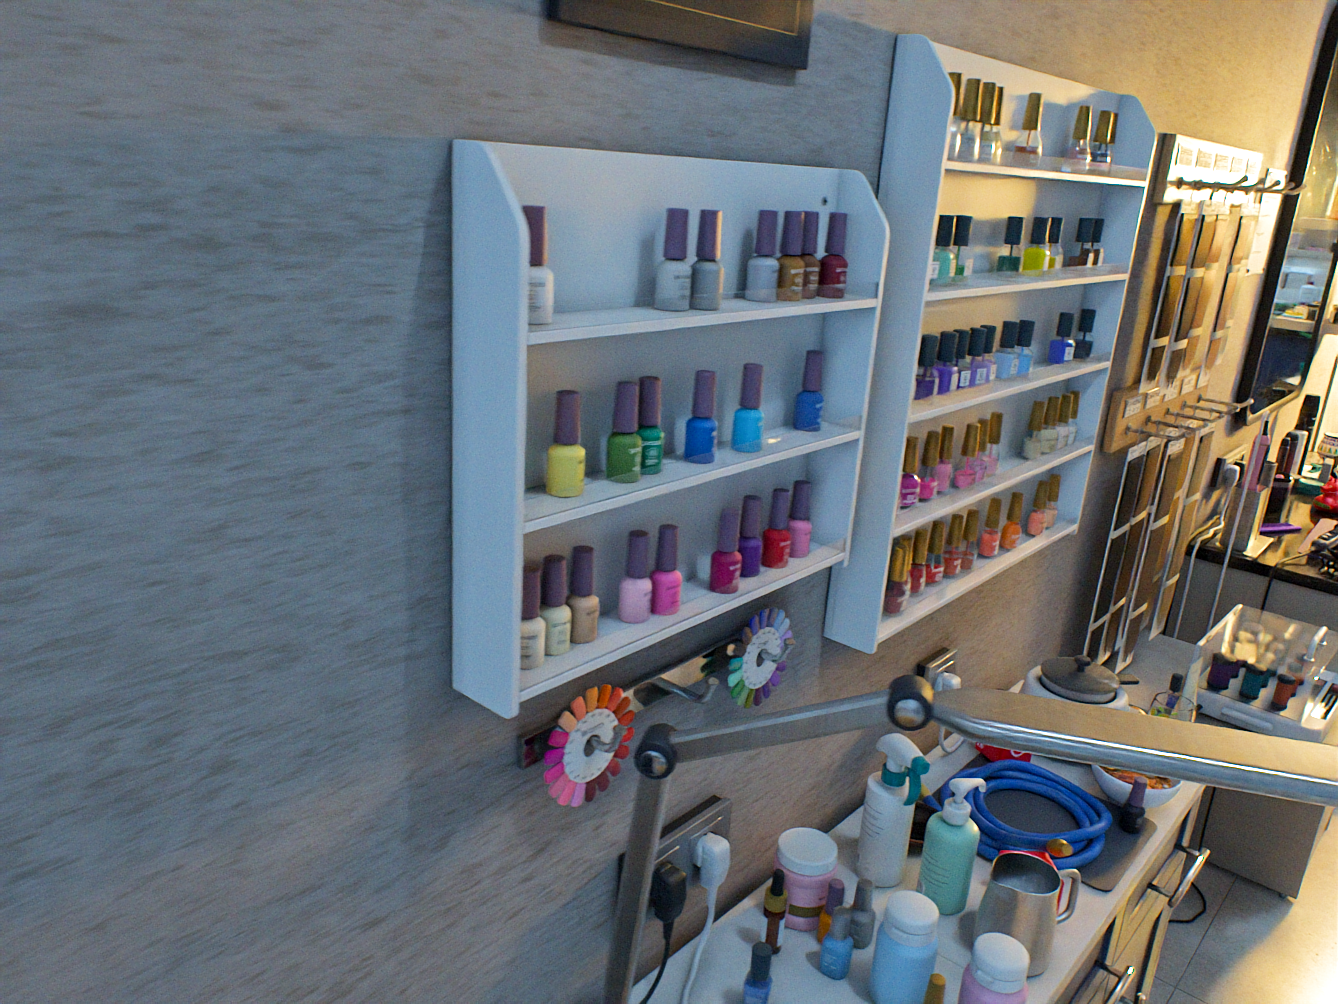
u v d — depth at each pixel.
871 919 1.144
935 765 1.524
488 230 0.658
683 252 0.798
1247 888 2.511
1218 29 1.766
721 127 0.862
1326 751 0.577
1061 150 1.369
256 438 0.616
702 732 0.650
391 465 0.696
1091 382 1.584
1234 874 2.560
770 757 1.209
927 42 1.003
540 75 0.707
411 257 0.666
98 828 0.604
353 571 0.694
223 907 0.684
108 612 0.576
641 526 0.897
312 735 0.703
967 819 1.195
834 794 1.372
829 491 1.069
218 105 0.551
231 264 0.578
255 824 0.686
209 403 0.589
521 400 0.675
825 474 1.068
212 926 0.681
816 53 0.934
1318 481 2.975
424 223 0.667
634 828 0.682
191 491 0.594
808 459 1.078
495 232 0.654
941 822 1.203
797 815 1.303
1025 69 1.230
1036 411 1.462
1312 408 3.061
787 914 1.173
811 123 0.955
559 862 0.951
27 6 0.476
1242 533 2.405
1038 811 1.423
